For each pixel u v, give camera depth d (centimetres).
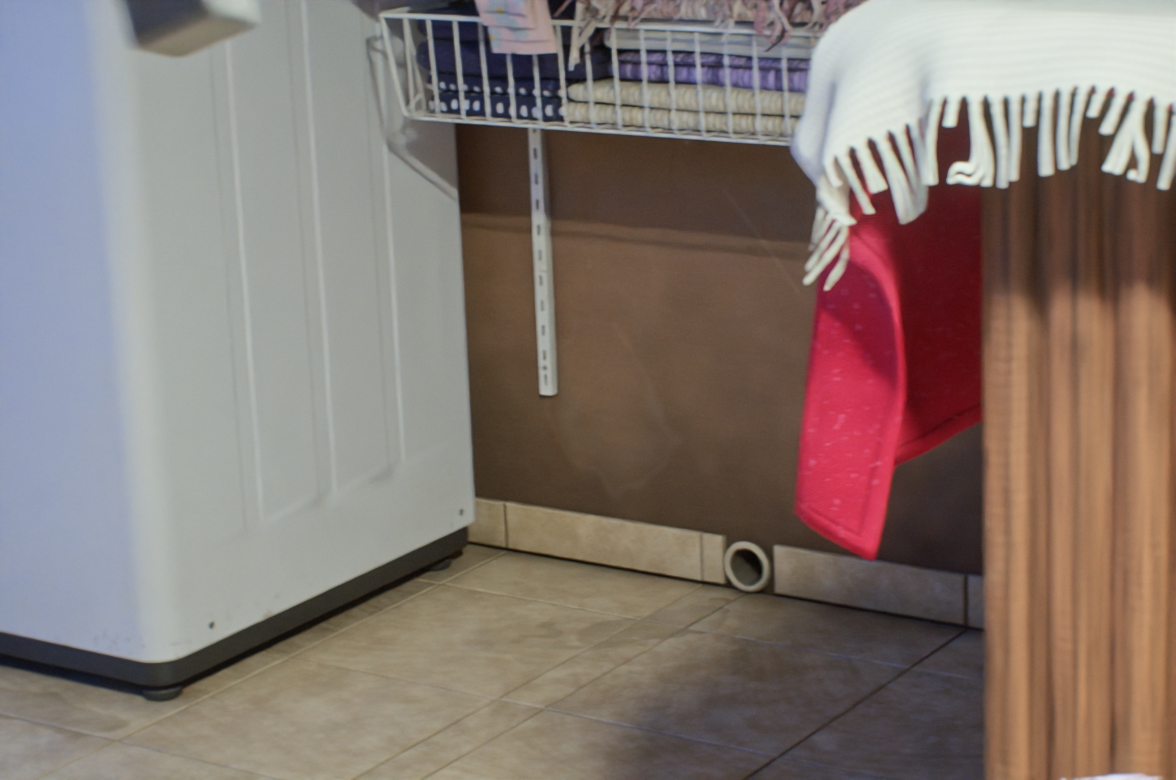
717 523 349.9
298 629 342.4
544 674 324.0
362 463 341.6
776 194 334.1
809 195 331.7
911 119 176.9
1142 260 180.8
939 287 206.8
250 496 325.1
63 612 322.1
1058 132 182.1
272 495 328.0
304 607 336.2
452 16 316.3
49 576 322.0
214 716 315.3
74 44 300.6
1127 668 188.2
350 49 331.1
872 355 193.1
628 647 331.6
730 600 346.4
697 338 345.1
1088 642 189.9
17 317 315.1
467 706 315.1
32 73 305.0
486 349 363.6
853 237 187.6
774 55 298.6
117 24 299.0
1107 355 184.9
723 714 309.7
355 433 339.8
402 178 342.2
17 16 304.3
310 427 332.5
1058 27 170.3
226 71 313.7
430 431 352.5
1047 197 184.7
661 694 316.3
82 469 315.0
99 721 315.1
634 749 301.0
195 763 302.0
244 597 325.7
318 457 334.8
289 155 323.9
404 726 310.0
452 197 351.1
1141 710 188.4
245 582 325.6
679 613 342.4
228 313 318.0
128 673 319.4
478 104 320.4
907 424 204.0
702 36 303.0
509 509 366.5
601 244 349.8
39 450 318.1
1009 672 193.3
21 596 325.4
